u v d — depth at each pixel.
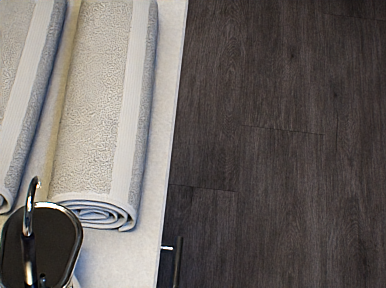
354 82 2.283
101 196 0.863
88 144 0.901
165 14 1.078
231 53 2.305
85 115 0.926
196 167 2.088
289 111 2.209
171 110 0.993
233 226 2.003
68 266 0.799
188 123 2.161
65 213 0.830
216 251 1.962
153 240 0.895
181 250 0.990
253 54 2.310
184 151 2.112
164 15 1.077
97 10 1.011
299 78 2.275
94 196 0.862
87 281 0.863
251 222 2.013
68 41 1.040
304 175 2.101
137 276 0.870
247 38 2.341
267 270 1.945
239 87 2.241
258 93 2.235
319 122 2.197
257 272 1.941
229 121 2.175
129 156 0.905
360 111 2.229
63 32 1.047
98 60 0.971
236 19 2.377
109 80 0.955
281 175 2.095
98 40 0.987
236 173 2.088
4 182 0.877
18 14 0.996
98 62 0.970
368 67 2.317
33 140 0.954
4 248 0.803
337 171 2.116
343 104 2.237
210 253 1.958
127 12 1.010
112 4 1.015
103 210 0.880
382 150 2.163
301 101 2.231
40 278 0.790
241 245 1.976
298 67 2.297
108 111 0.930
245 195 2.054
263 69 2.283
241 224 2.008
